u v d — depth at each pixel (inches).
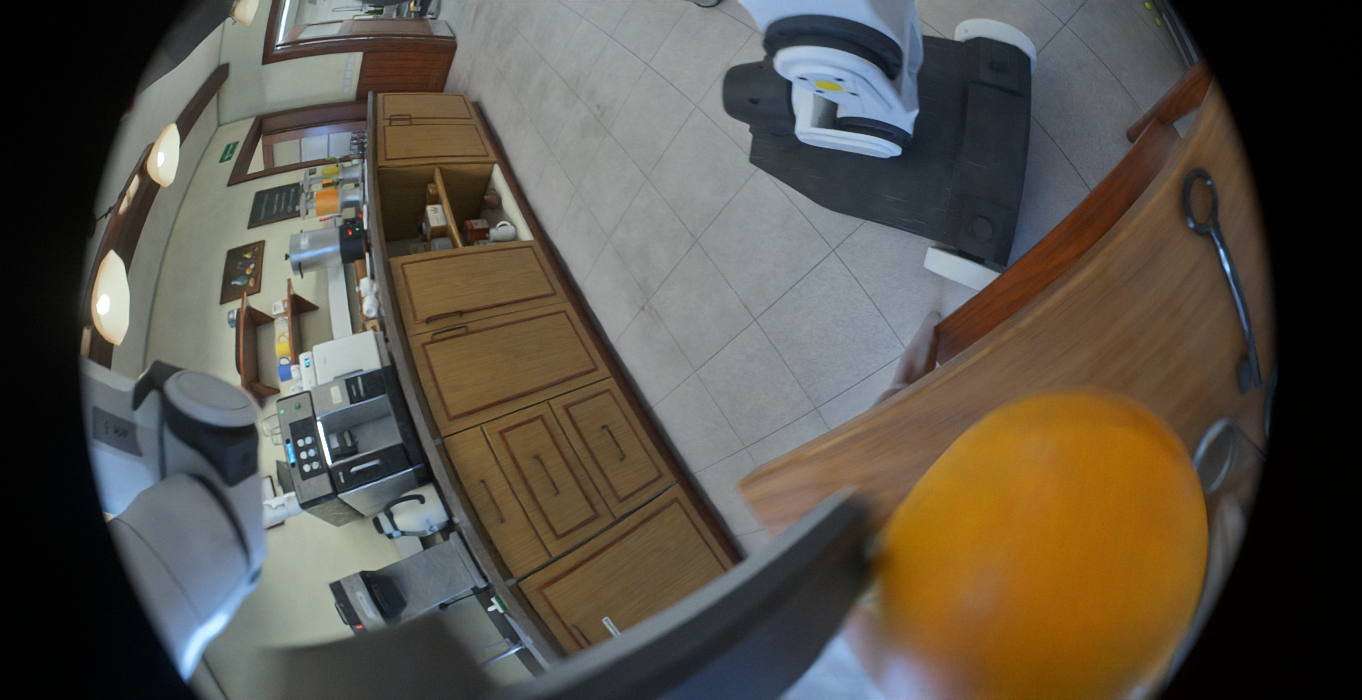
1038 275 17.48
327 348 38.52
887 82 10.07
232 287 39.32
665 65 43.48
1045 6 11.23
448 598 38.96
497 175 73.85
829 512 2.10
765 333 44.34
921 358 17.22
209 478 2.52
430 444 37.78
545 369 53.82
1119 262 2.99
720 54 37.81
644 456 54.95
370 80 83.99
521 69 68.08
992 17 16.46
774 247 40.85
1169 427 2.21
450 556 43.00
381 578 30.85
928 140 21.95
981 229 19.08
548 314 59.51
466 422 42.78
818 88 11.95
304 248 46.72
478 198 79.67
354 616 23.91
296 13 73.12
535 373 52.50
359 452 37.74
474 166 70.79
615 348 64.70
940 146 21.45
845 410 39.33
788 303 41.38
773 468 9.25
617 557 43.57
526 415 48.32
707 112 41.63
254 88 43.66
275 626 19.90
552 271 65.41
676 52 41.70
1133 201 9.97
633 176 52.59
